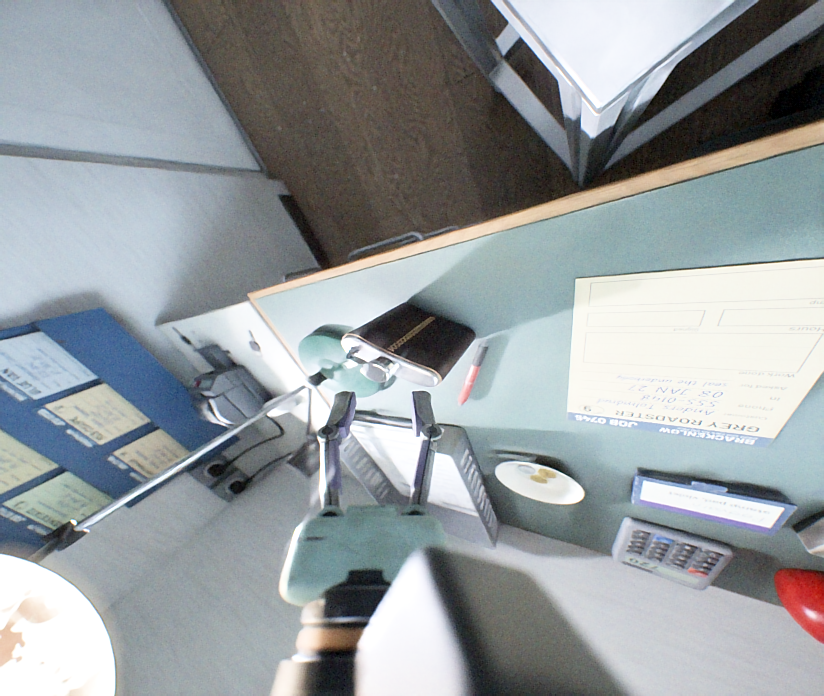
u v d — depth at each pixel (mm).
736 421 234
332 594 83
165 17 852
